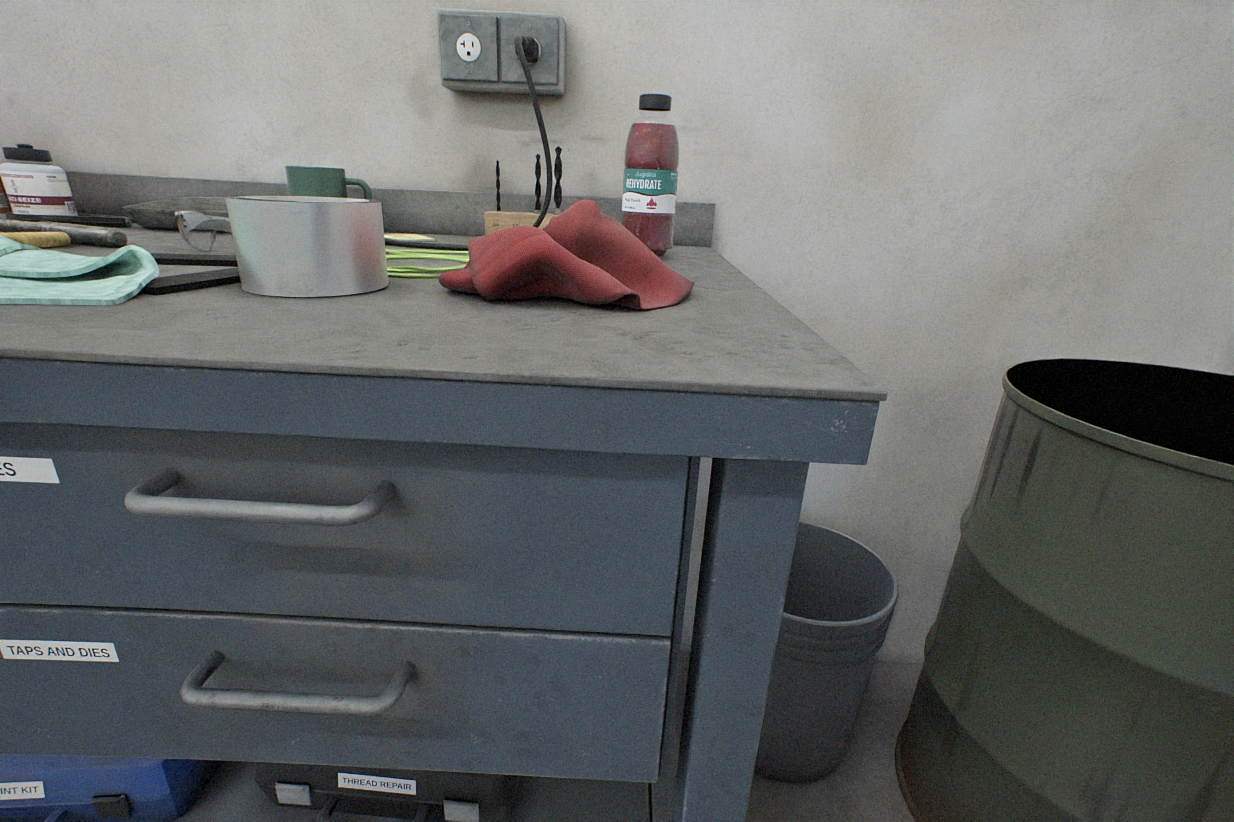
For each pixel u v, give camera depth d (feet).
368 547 1.217
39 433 1.140
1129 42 2.974
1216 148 3.136
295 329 1.219
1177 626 2.156
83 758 2.409
